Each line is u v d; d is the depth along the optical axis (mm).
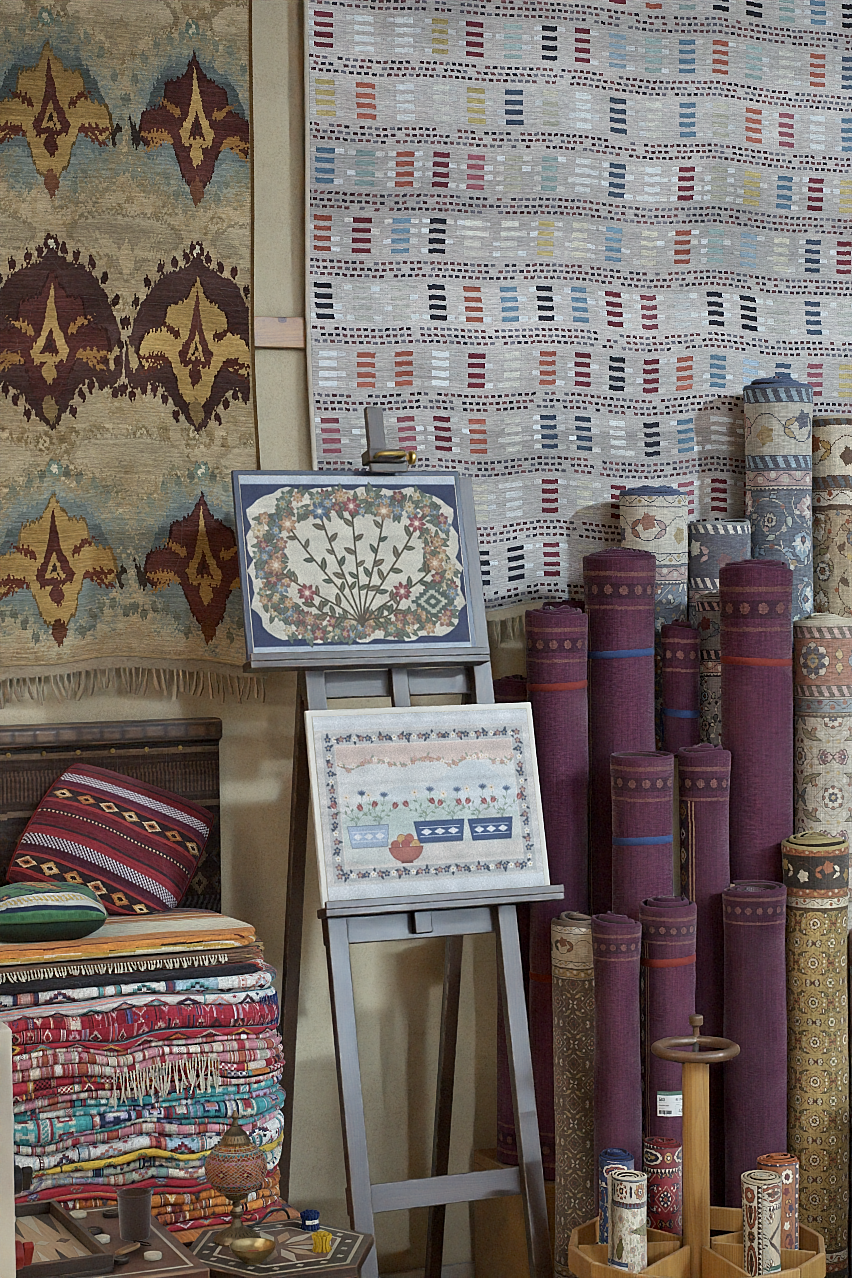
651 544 5619
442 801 5121
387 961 5653
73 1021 4707
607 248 5775
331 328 5511
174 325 5351
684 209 5839
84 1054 4712
